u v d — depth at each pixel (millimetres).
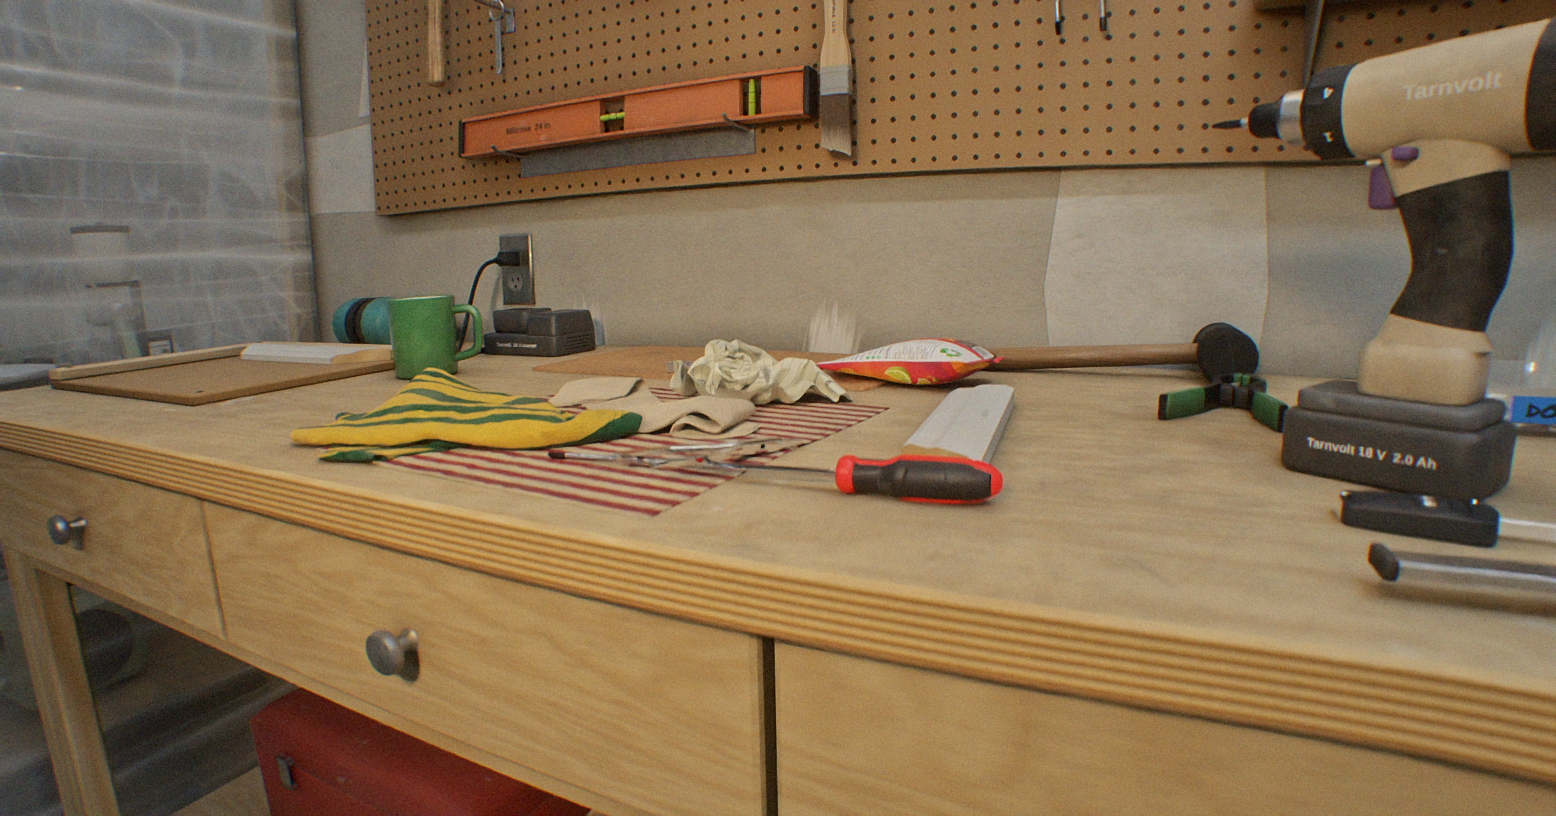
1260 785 300
